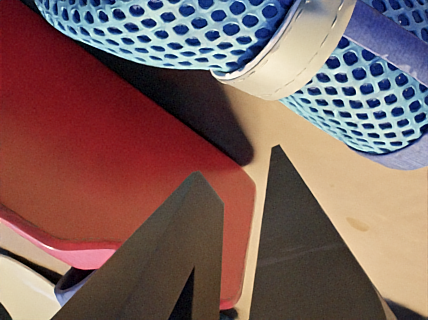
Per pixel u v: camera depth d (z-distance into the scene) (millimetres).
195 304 173
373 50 202
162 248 166
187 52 204
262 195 383
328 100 211
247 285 487
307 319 128
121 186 306
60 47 321
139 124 327
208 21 196
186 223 175
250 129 339
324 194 357
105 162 307
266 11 197
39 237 275
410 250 364
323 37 197
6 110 290
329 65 204
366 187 337
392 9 203
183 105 347
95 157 305
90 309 156
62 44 323
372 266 394
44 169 288
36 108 299
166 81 337
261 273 143
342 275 133
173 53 203
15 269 681
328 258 138
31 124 294
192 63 206
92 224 289
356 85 206
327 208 366
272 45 196
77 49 326
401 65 204
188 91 336
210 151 345
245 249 329
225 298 310
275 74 201
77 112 310
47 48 317
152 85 345
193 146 340
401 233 355
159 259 165
